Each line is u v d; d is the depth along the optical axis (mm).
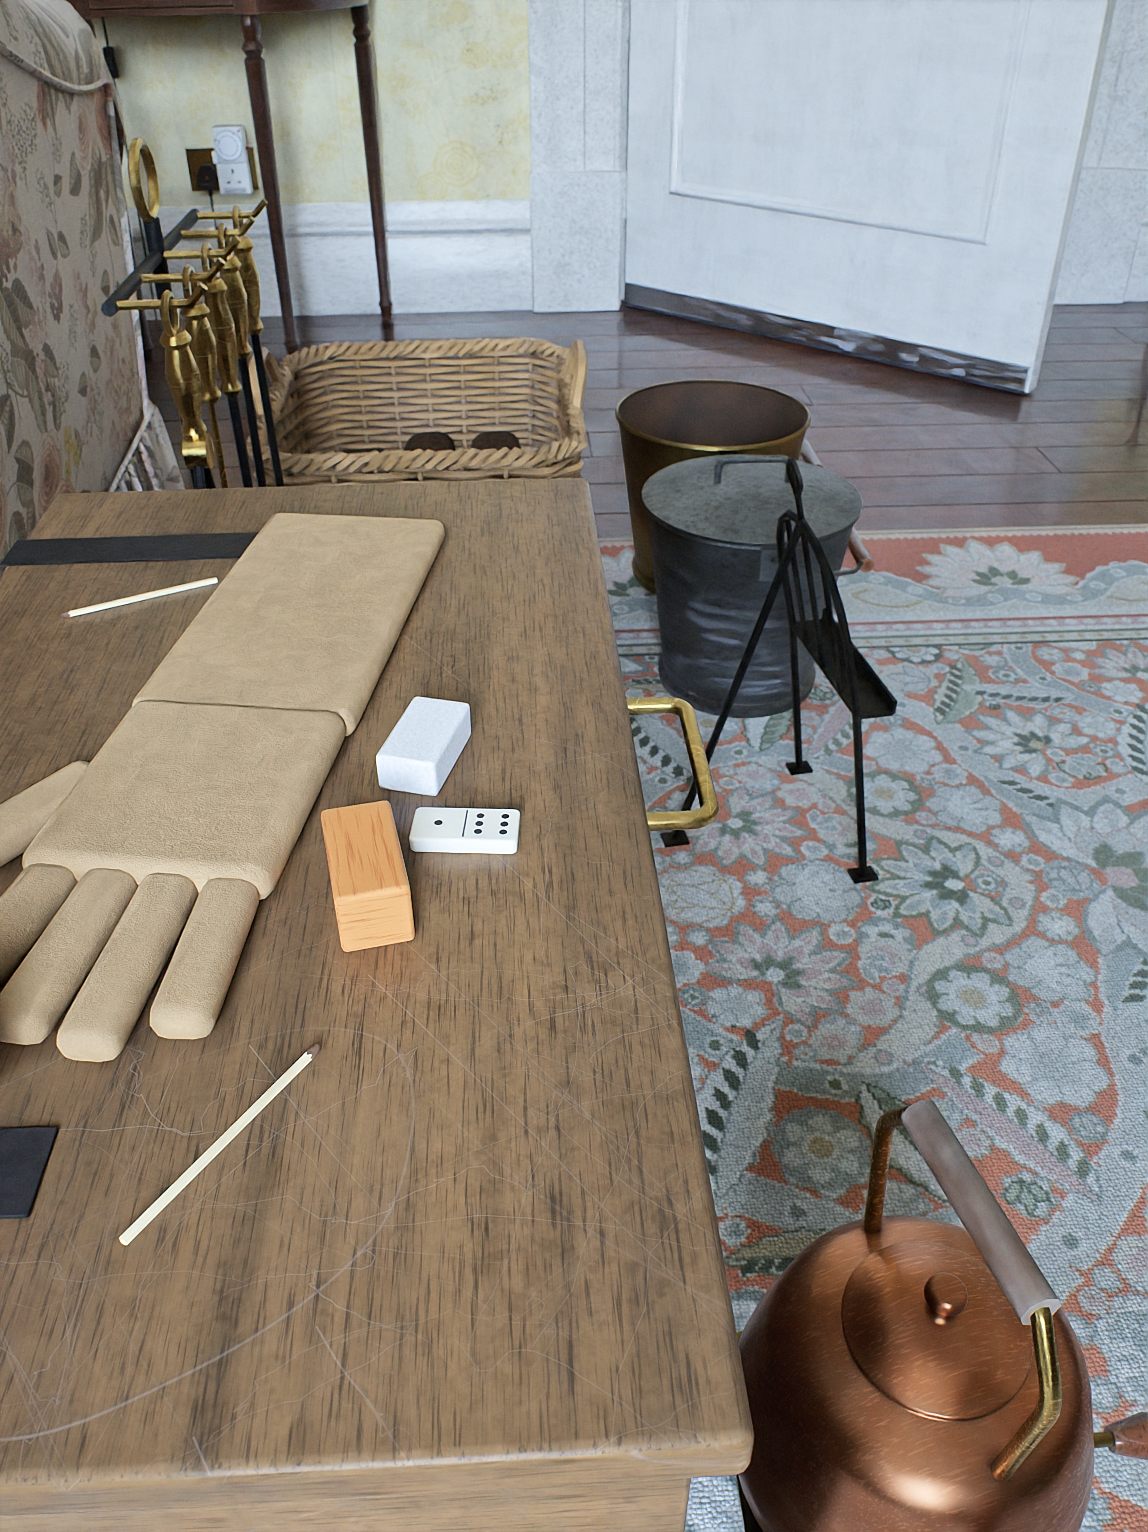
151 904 492
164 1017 446
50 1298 370
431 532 774
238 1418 341
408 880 486
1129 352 2598
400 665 674
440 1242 386
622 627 1617
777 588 1102
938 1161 523
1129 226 2799
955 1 2126
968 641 1585
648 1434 338
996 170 2203
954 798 1313
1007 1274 479
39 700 646
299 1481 332
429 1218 393
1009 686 1496
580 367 1444
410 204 2721
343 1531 379
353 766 597
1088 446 2154
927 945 1131
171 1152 414
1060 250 2224
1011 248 2260
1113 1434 644
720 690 1426
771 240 2565
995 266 2294
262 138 2313
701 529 1300
